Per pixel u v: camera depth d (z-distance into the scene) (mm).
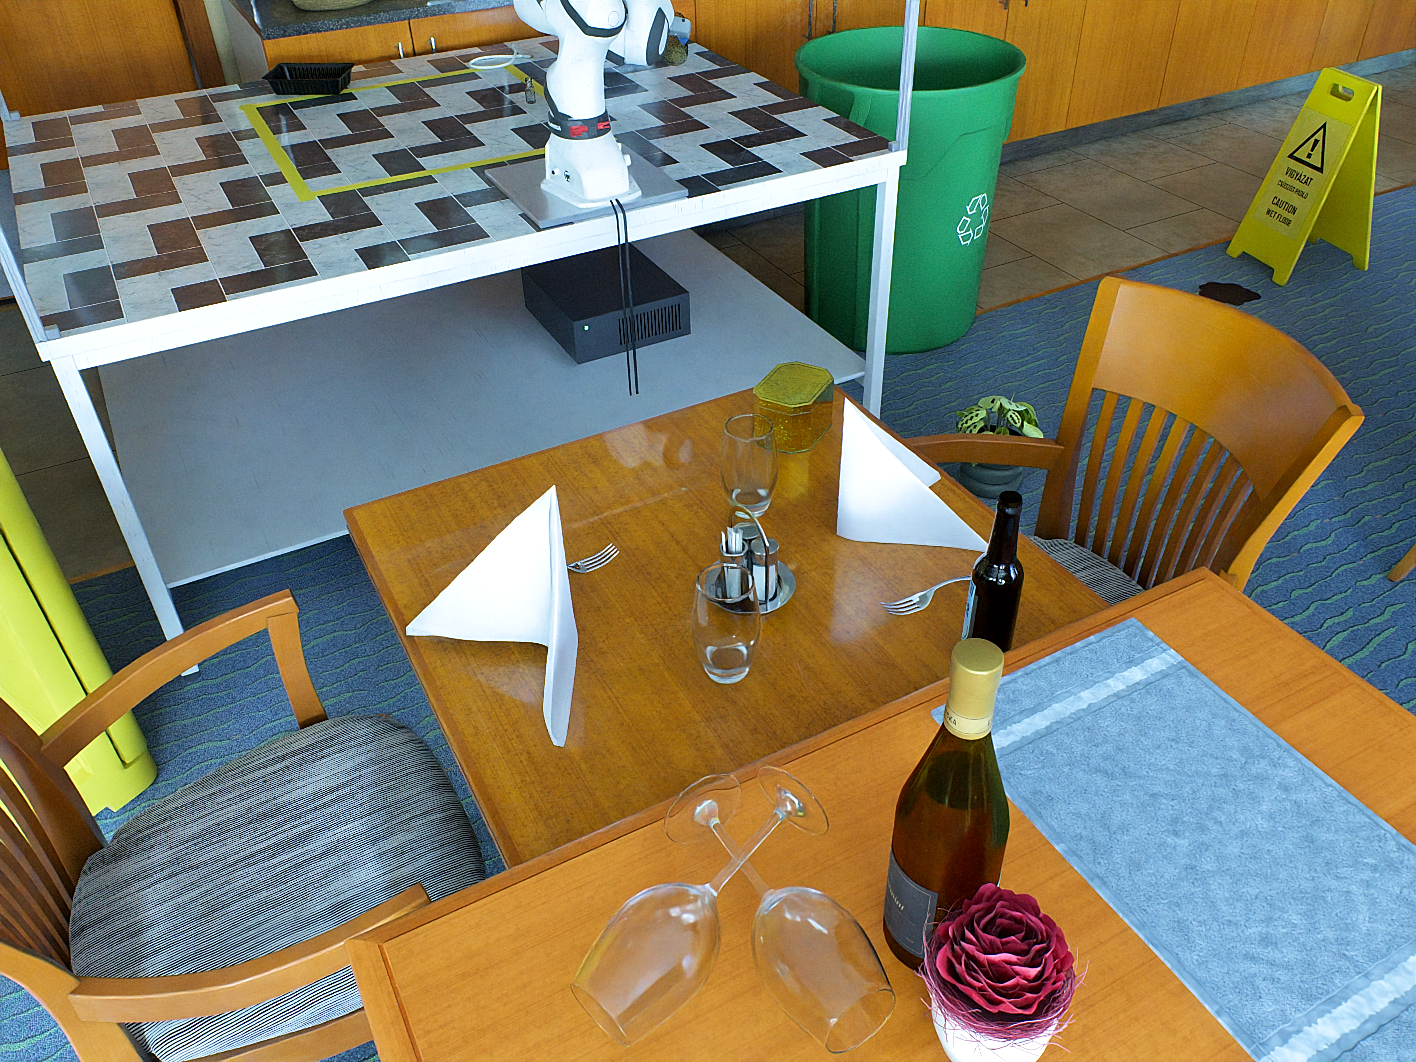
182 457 2638
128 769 2098
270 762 1565
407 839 1457
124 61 3607
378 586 1455
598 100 2263
